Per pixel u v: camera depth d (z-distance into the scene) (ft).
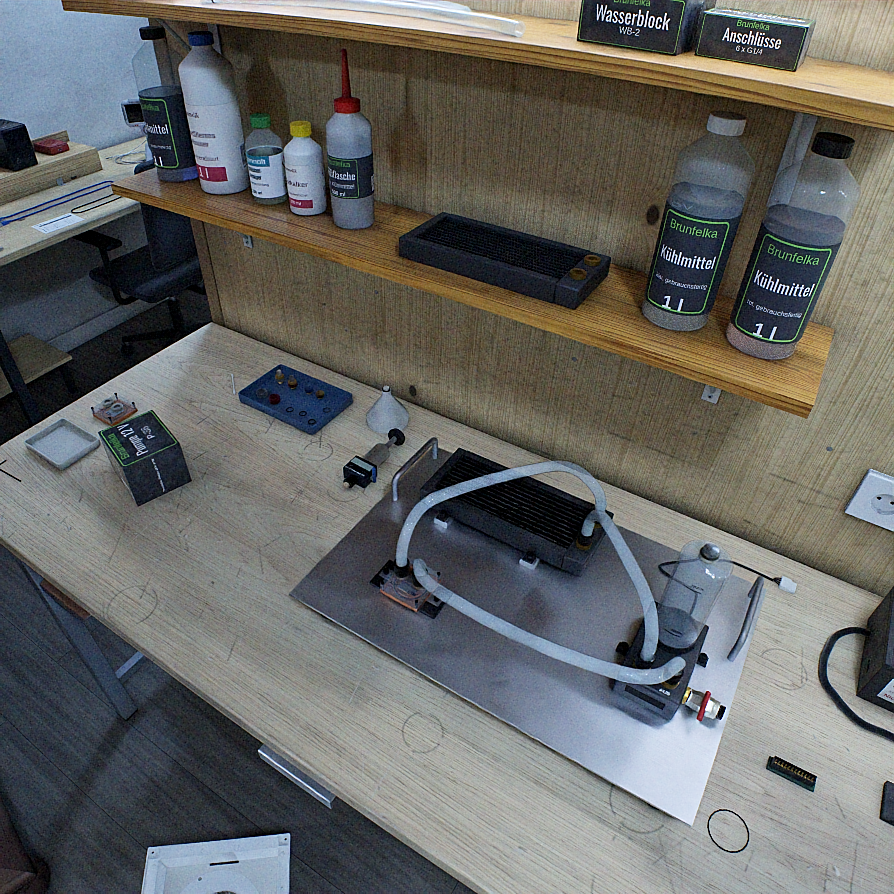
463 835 2.387
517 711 2.583
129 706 5.590
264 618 3.081
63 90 8.457
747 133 2.471
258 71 3.545
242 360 4.703
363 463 3.770
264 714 2.723
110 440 3.564
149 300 8.393
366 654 2.955
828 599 3.239
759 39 1.953
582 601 2.993
